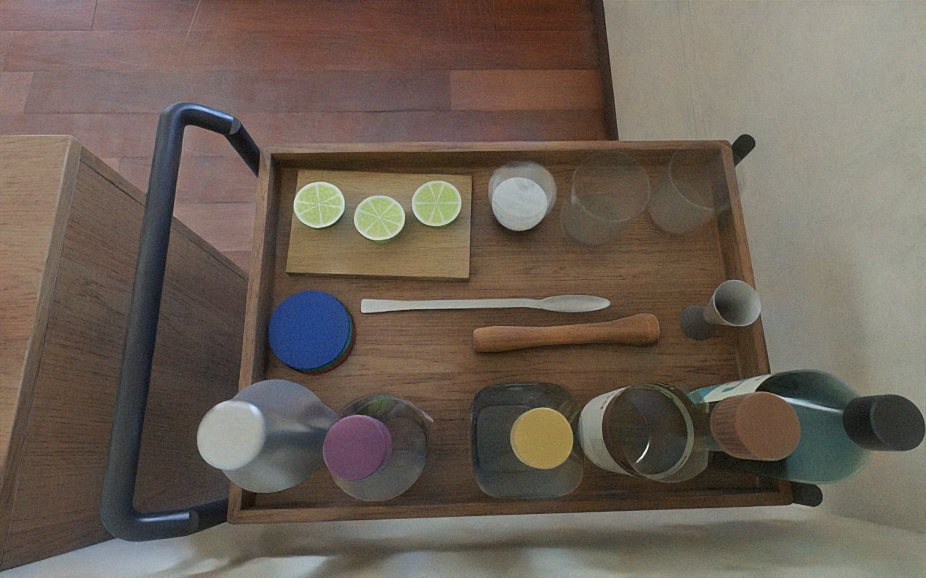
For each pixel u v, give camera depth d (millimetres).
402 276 570
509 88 1532
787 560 416
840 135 601
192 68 1520
